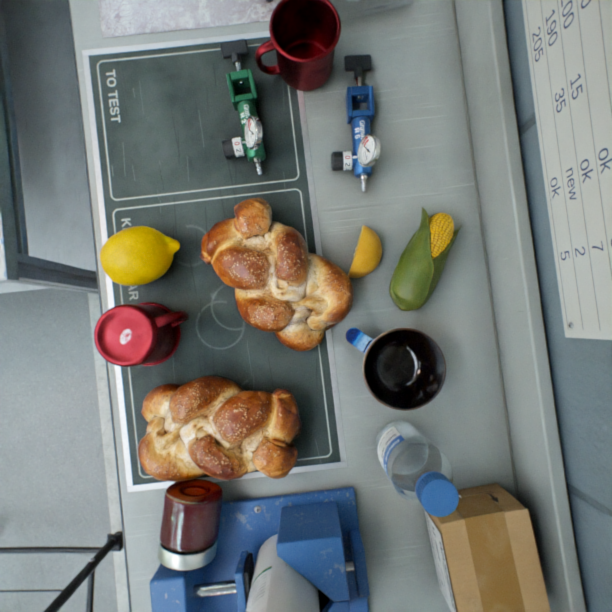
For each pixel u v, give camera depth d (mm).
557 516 481
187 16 592
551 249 479
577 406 465
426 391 531
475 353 576
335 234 582
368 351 515
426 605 564
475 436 572
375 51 591
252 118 521
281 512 541
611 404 412
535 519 529
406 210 583
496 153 520
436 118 588
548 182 460
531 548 489
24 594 1441
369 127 567
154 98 588
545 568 520
